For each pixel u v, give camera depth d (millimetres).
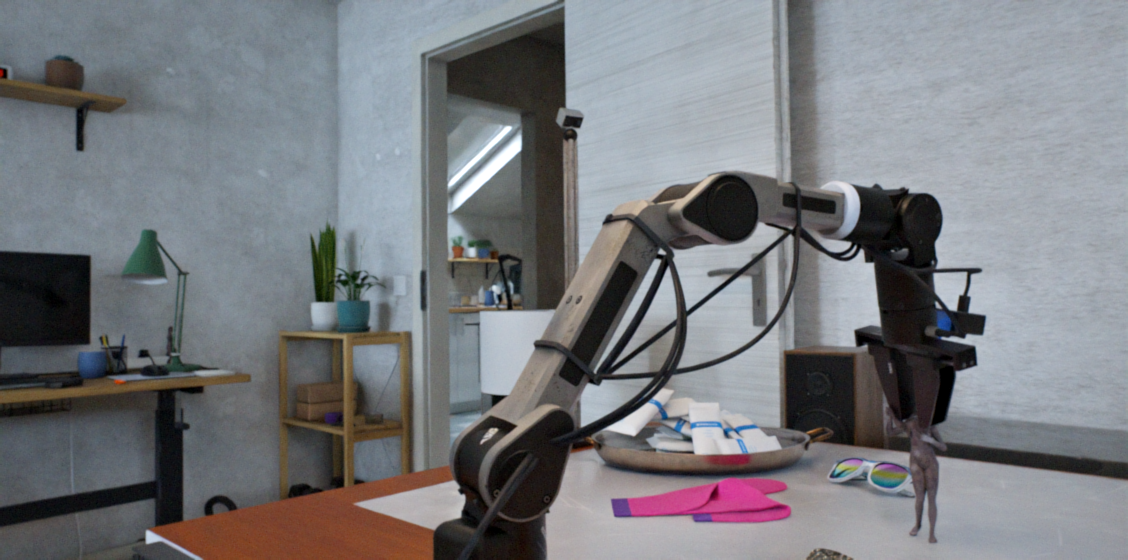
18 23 2782
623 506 980
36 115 2811
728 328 1999
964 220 1748
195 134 3208
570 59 2525
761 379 1915
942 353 777
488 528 576
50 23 2851
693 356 2095
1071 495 1014
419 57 3200
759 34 1923
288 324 3480
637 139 2273
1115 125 1554
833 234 764
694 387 2091
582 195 2474
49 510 2503
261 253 3399
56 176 2850
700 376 2074
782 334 1884
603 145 2393
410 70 3269
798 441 1266
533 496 576
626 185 2310
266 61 3435
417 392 3191
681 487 1086
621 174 2327
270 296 3423
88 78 2932
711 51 2048
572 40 2517
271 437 3410
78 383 2349
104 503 2614
